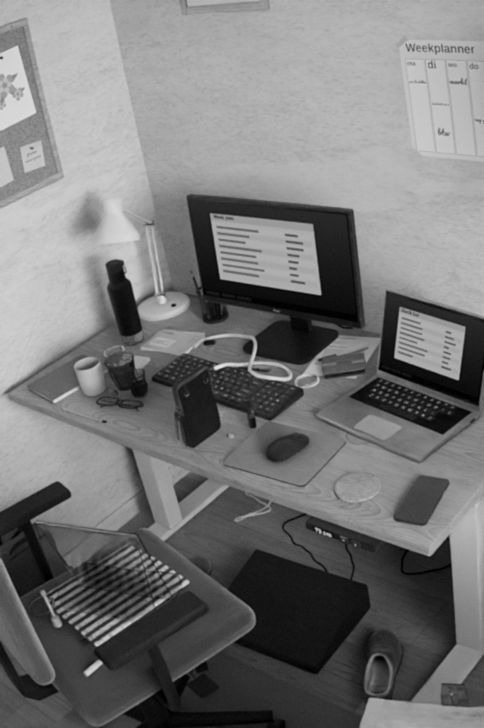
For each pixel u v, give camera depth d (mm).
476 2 2005
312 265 2418
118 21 2743
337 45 2303
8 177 2564
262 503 3177
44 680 1707
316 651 2481
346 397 2315
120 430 2378
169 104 2779
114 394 2515
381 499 1967
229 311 2883
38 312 2756
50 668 1715
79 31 2662
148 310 2941
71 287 2840
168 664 1889
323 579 2671
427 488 1959
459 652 2395
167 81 2738
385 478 2029
